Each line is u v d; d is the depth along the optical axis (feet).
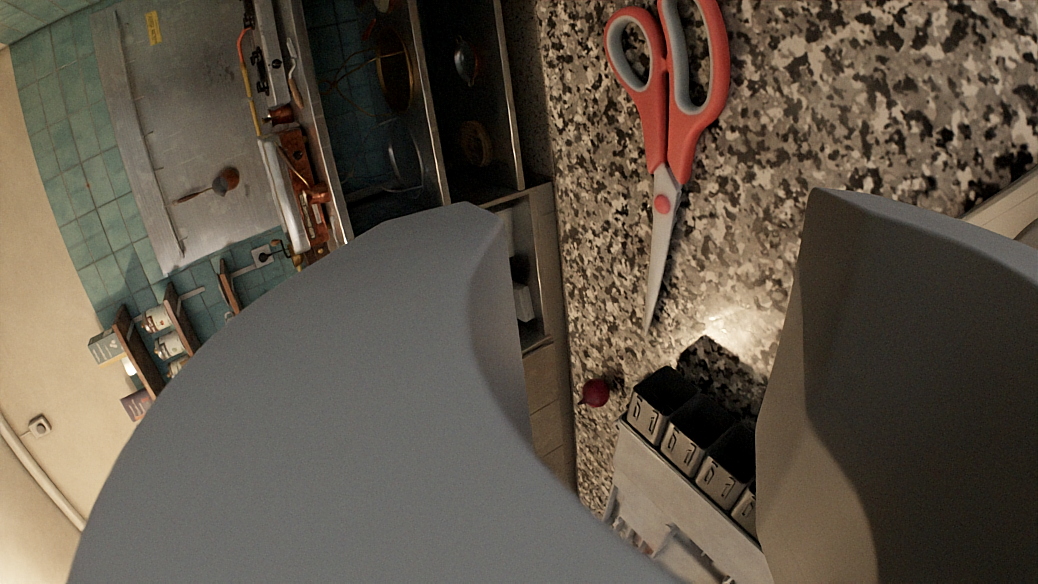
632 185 0.883
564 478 8.669
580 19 0.796
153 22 3.973
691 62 0.648
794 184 0.590
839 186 0.528
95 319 4.840
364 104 6.135
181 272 5.460
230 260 5.842
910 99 0.389
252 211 5.783
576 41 0.832
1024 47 0.231
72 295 4.527
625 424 0.973
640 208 0.891
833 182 0.534
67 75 3.534
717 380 0.882
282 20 3.897
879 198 0.188
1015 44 0.239
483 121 5.856
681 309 0.901
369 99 6.146
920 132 0.396
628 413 0.961
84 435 5.099
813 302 0.220
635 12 0.651
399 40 4.600
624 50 0.748
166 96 4.493
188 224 5.296
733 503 0.772
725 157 0.677
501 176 6.037
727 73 0.586
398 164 6.067
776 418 0.274
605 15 0.742
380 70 5.352
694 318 0.879
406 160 5.760
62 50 3.351
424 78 4.579
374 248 0.165
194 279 5.610
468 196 5.911
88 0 3.183
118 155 4.385
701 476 0.820
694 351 0.912
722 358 0.850
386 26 4.620
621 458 1.052
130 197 4.679
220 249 5.702
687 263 0.842
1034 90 0.242
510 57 5.838
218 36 4.578
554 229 6.596
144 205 4.828
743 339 0.788
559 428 7.944
